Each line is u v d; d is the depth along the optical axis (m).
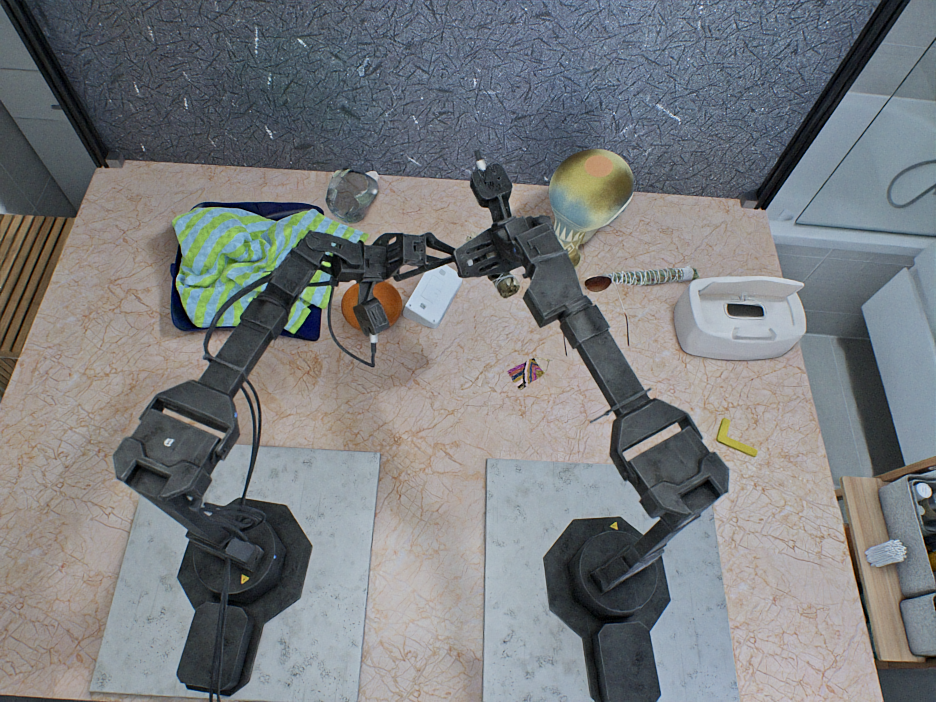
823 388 2.334
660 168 1.443
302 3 1.125
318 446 1.175
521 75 1.242
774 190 1.449
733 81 1.233
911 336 1.822
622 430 0.721
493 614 1.040
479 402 1.234
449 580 1.076
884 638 1.285
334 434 1.187
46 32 1.187
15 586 1.032
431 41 1.184
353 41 1.189
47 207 2.030
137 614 1.010
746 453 1.208
